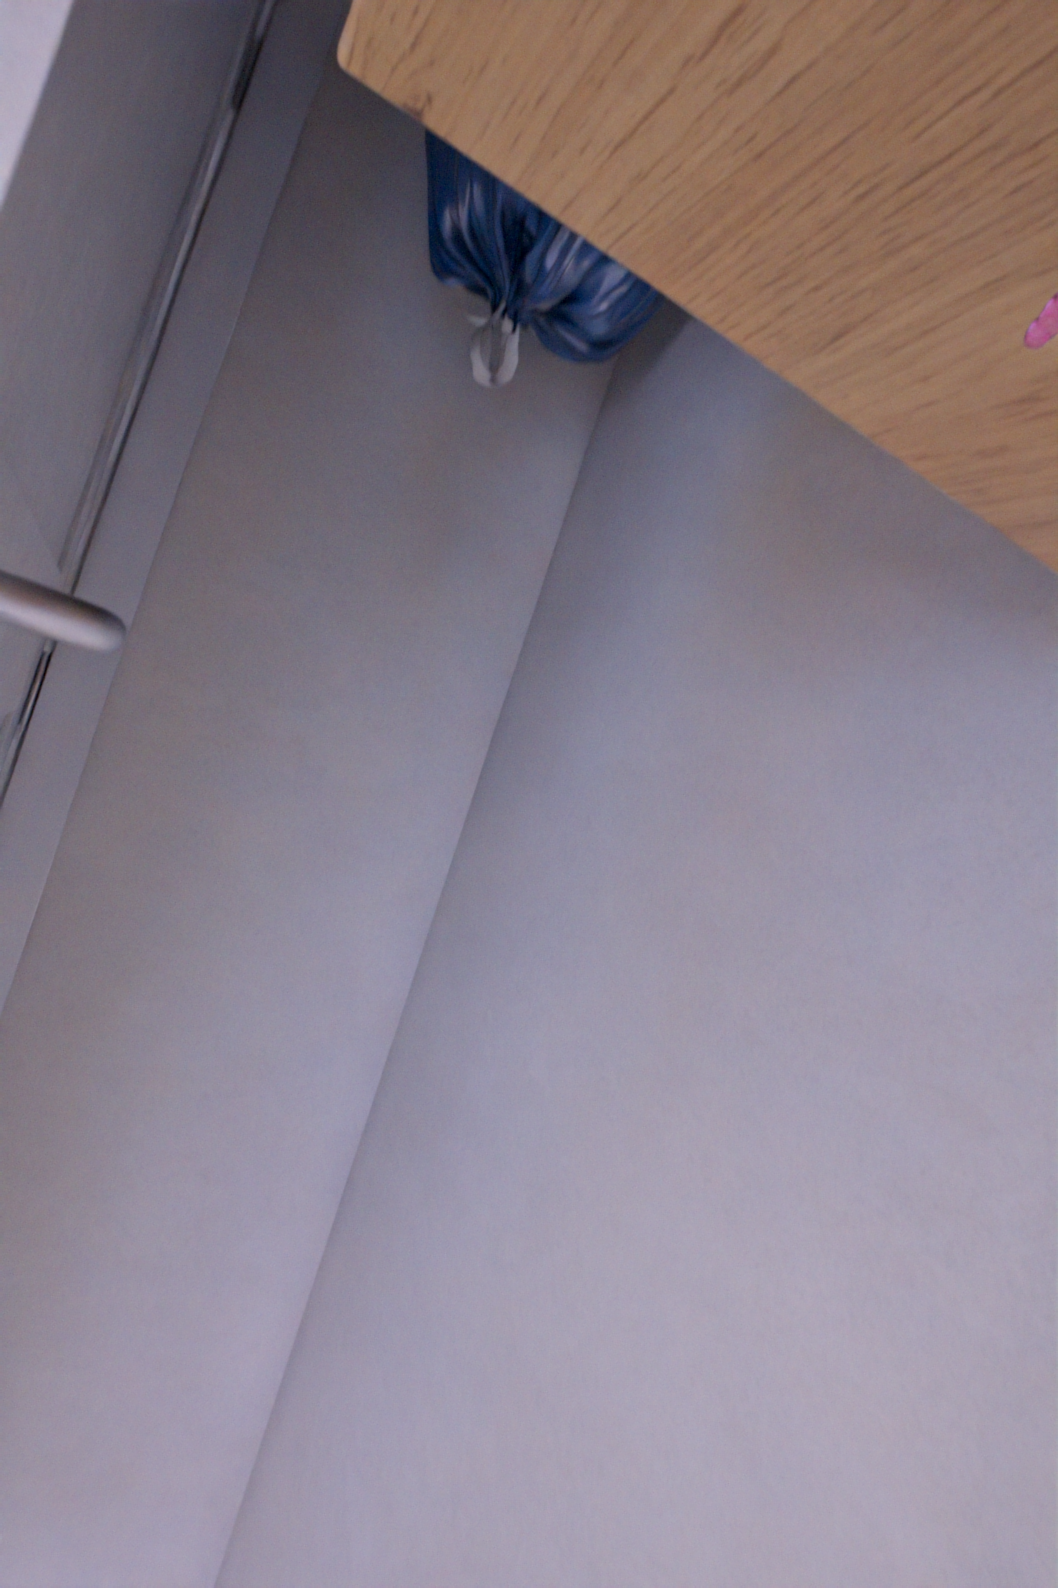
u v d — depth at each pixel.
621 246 0.242
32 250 0.284
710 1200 0.649
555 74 0.192
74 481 0.767
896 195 0.194
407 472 1.154
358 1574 0.914
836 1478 0.504
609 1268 0.721
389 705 1.183
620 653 1.008
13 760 0.992
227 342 1.024
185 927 1.100
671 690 0.895
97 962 1.059
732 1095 0.661
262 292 1.047
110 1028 1.075
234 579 1.075
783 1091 0.621
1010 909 0.515
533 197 0.234
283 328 1.063
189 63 0.576
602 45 0.181
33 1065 1.041
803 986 0.633
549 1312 0.771
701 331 1.067
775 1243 0.588
